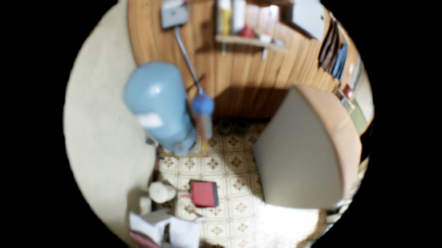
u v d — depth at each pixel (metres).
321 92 0.364
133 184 0.407
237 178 0.781
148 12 0.207
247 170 0.827
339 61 0.298
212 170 0.829
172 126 0.528
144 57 0.478
